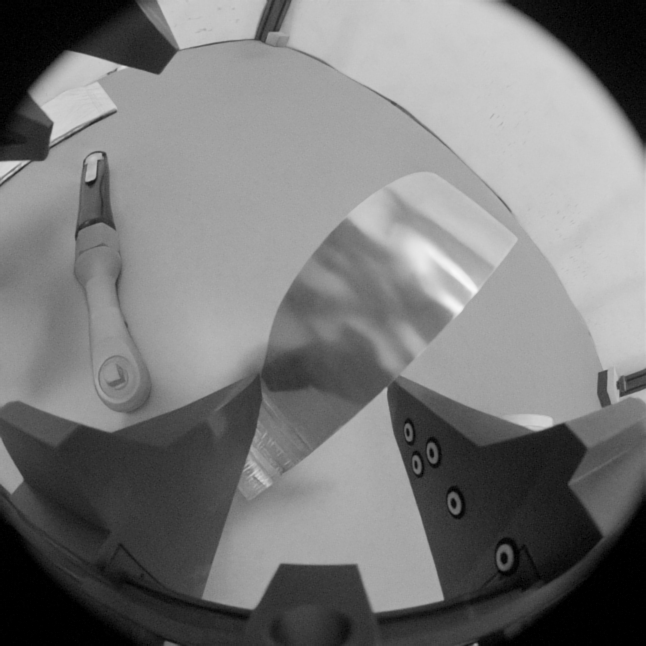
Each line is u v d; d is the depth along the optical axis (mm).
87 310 173
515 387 300
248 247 239
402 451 81
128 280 193
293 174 287
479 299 323
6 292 141
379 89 461
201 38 351
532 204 432
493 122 366
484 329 308
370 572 175
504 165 416
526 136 340
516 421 215
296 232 261
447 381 263
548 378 338
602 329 449
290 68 401
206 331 204
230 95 312
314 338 69
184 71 311
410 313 57
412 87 424
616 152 213
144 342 184
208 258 223
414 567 186
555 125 281
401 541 193
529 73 241
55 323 159
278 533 169
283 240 253
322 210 281
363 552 181
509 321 335
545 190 391
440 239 58
